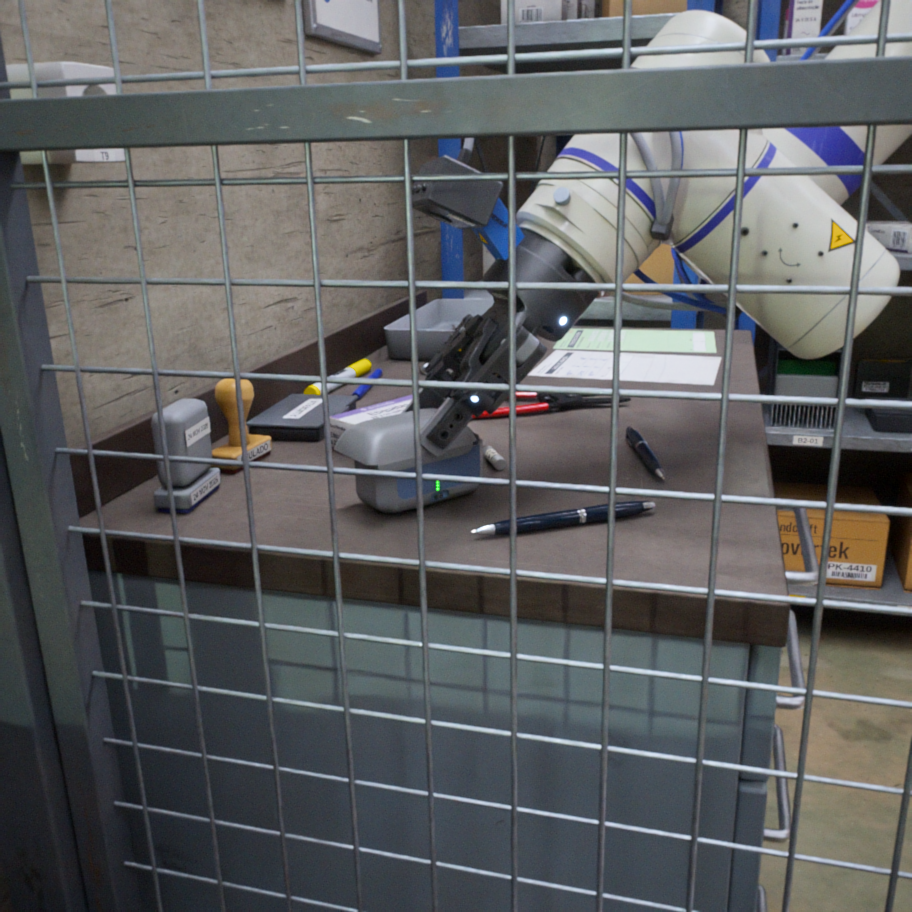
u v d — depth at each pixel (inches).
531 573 18.76
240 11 36.78
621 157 15.70
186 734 26.64
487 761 24.03
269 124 16.84
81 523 25.80
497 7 76.51
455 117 15.89
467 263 72.42
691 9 49.46
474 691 23.47
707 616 17.84
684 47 15.06
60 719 23.00
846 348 15.65
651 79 14.86
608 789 23.27
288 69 16.95
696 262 26.78
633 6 52.62
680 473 28.68
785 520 86.62
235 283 18.57
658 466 28.14
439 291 65.58
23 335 19.92
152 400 32.63
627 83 14.98
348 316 49.59
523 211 25.66
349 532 24.73
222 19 35.52
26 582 22.09
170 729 26.75
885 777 69.75
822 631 91.17
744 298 26.70
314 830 26.42
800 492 92.03
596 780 23.28
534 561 22.68
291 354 38.57
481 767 24.14
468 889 25.52
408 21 55.82
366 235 51.38
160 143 17.55
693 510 25.68
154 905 29.25
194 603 25.09
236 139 17.10
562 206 24.50
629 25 15.07
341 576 23.28
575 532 24.37
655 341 49.01
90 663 22.84
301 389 39.73
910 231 76.03
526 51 55.42
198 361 35.39
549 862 24.47
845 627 91.83
